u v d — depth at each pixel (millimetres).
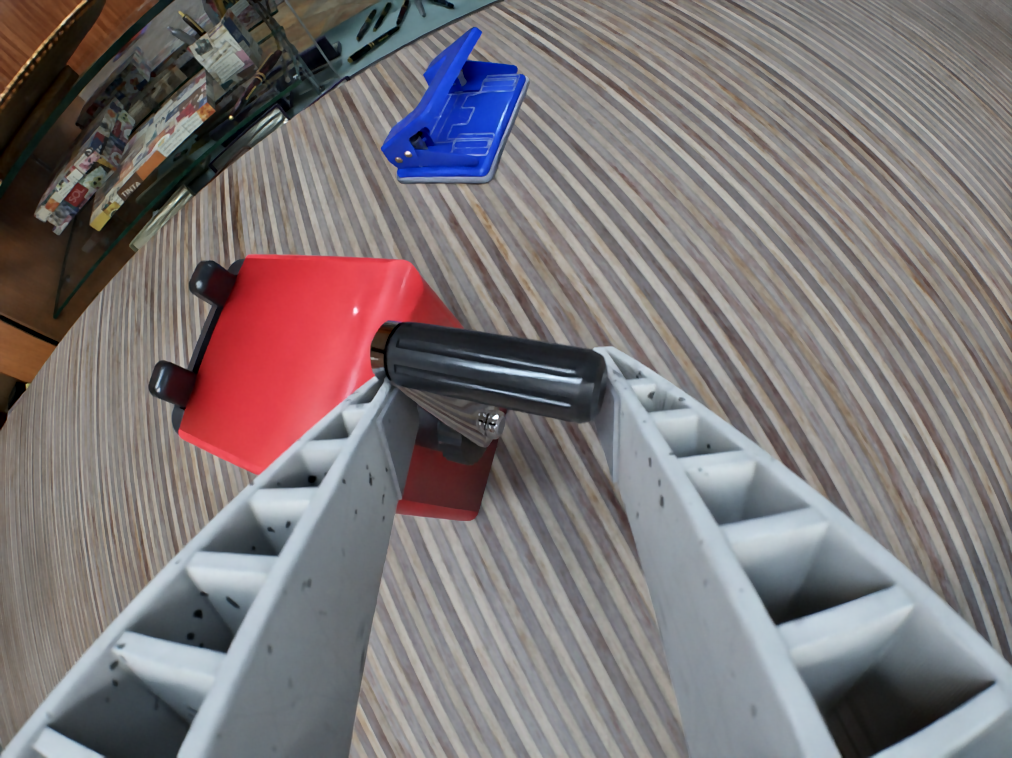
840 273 204
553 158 273
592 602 193
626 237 243
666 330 222
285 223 324
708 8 292
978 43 212
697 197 239
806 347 199
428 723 191
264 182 354
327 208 315
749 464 53
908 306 187
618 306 232
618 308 232
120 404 328
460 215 277
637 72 282
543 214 261
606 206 252
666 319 223
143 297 364
